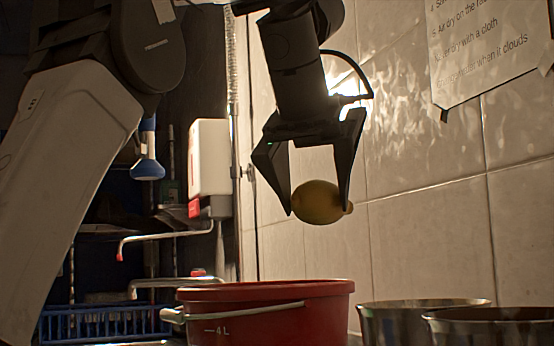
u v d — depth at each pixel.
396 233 0.889
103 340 2.064
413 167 0.842
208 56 2.181
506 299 0.659
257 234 1.592
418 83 0.827
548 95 0.598
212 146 1.821
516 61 0.639
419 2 0.823
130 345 1.951
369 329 0.512
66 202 0.397
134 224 2.705
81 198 0.407
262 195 1.545
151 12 0.447
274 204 1.449
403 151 0.867
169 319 0.807
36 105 0.416
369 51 0.967
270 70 0.694
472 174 0.715
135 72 0.428
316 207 0.708
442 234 0.775
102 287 4.417
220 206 1.812
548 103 0.598
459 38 0.734
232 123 1.648
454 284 0.751
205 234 2.261
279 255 1.416
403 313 0.488
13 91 4.587
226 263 1.936
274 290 0.759
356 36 1.012
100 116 0.421
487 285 0.690
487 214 0.689
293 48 0.666
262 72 1.536
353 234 1.029
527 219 0.627
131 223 2.704
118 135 0.433
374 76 0.951
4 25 4.053
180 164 2.817
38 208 0.380
